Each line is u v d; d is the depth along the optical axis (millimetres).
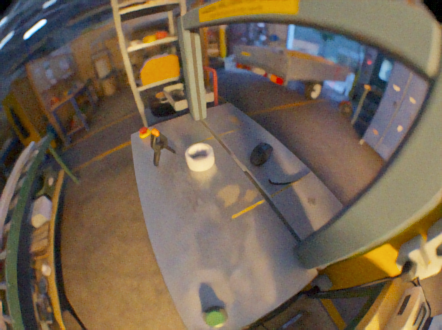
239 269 348
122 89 4037
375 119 1451
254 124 730
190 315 275
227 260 364
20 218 471
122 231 1209
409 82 629
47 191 1012
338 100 3061
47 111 1529
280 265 345
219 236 406
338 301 727
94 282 880
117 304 797
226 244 391
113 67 3464
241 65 2728
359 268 278
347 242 188
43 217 845
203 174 543
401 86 788
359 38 73
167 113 1471
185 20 355
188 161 534
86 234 1161
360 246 162
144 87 1139
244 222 428
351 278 308
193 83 608
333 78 2363
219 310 276
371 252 238
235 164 567
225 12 205
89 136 2315
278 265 345
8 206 426
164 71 1123
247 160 577
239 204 465
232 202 471
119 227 1232
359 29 59
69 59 2151
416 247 97
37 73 1029
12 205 461
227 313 278
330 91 3488
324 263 255
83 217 1279
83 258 1002
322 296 544
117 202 1402
